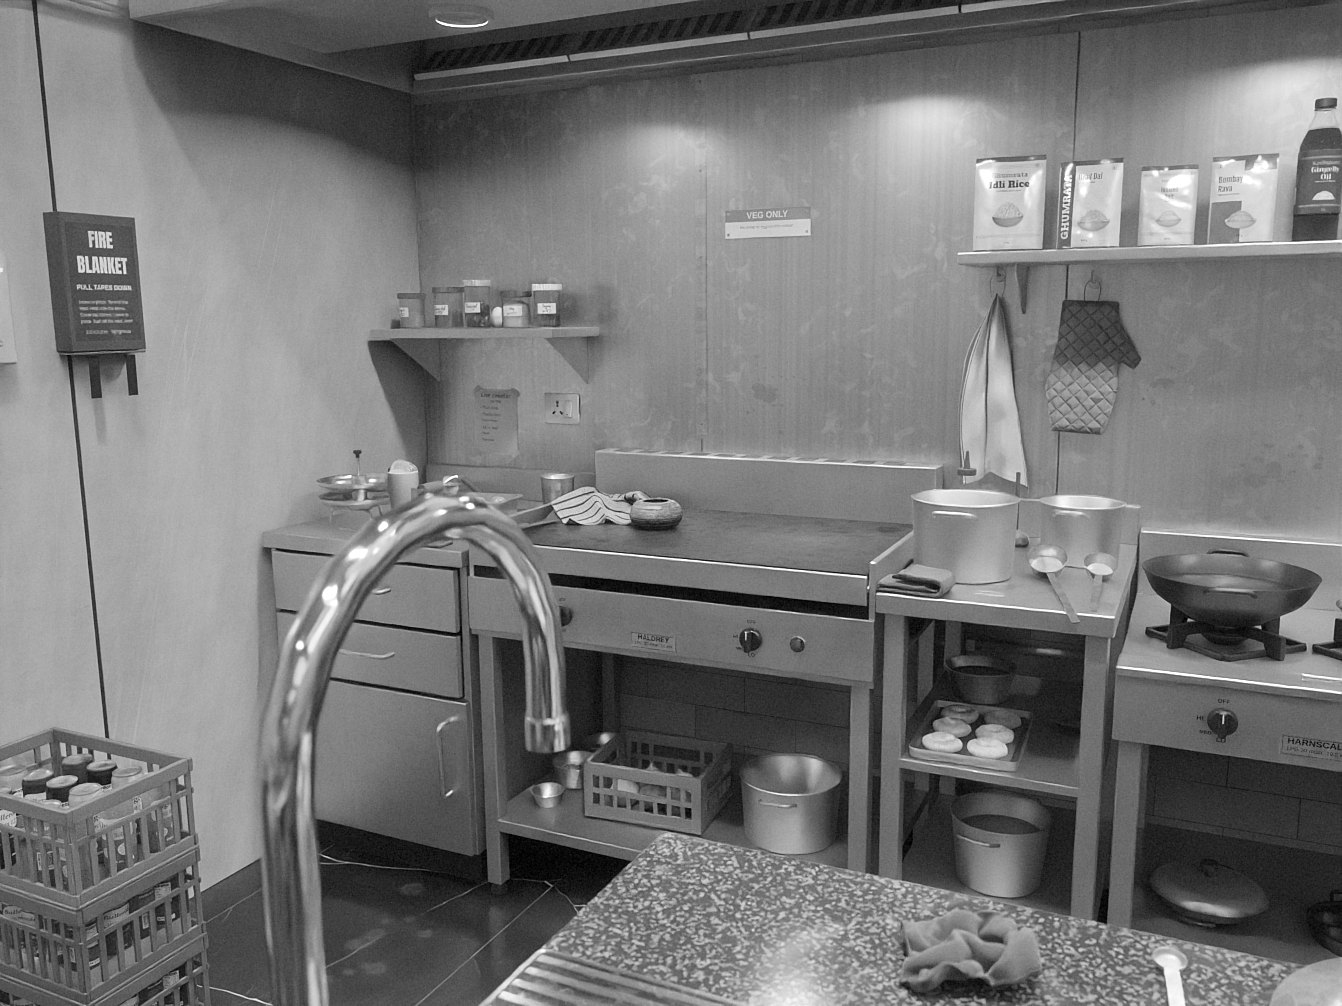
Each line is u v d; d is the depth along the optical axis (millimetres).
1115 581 2223
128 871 2039
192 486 2648
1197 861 2306
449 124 3213
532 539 2573
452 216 3258
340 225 3038
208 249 2645
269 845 448
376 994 2332
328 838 3000
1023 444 2658
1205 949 873
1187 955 865
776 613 2262
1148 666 1977
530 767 2912
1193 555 2298
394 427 3296
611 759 2972
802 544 2487
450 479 2674
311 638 453
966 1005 806
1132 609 2619
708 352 2974
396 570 2664
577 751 2947
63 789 2104
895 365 2762
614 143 2998
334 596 464
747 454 2971
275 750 444
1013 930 866
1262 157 2256
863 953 872
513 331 2931
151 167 2490
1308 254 2178
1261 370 2418
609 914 933
